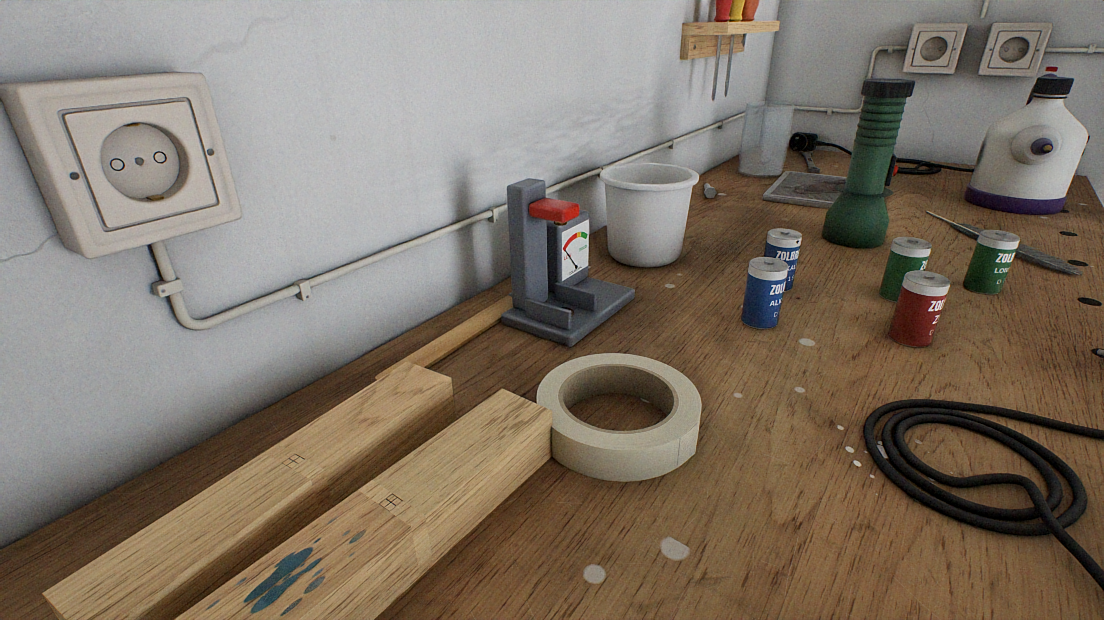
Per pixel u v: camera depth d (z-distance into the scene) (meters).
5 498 0.314
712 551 0.306
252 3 0.355
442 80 0.496
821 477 0.354
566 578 0.292
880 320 0.536
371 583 0.265
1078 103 0.991
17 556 0.309
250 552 0.285
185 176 0.322
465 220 0.554
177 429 0.383
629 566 0.298
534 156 0.631
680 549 0.307
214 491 0.301
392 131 0.466
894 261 0.558
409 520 0.281
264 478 0.309
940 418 0.397
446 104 0.506
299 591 0.247
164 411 0.373
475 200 0.569
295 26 0.380
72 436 0.333
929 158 1.143
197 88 0.314
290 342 0.437
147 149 0.311
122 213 0.299
